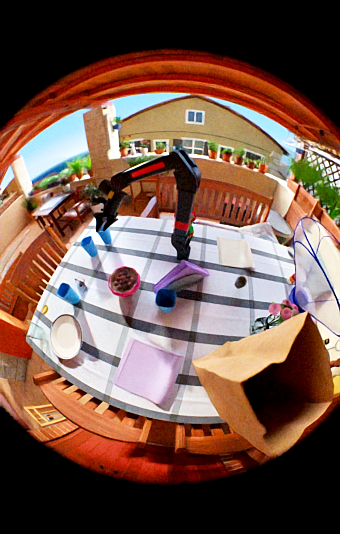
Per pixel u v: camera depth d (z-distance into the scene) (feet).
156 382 1.081
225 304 1.630
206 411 0.853
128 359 1.231
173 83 1.754
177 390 1.042
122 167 6.302
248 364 0.444
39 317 1.380
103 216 1.483
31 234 8.452
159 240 2.277
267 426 0.247
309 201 2.708
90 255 2.013
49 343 1.187
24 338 2.438
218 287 1.774
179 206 1.324
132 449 0.923
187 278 1.616
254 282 1.807
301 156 2.695
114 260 2.032
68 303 1.580
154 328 1.467
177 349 1.327
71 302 1.482
